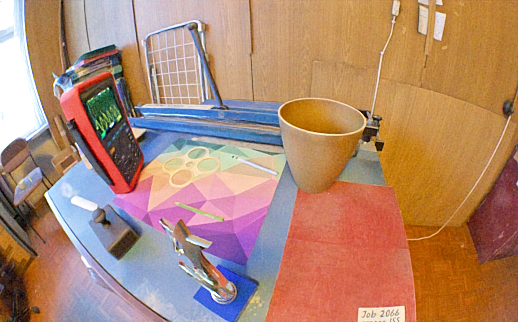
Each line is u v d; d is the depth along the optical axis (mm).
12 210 616
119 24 861
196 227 302
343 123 349
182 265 132
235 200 356
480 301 362
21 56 592
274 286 219
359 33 618
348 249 257
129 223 297
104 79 298
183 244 113
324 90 797
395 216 296
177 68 958
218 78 929
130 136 402
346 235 279
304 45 722
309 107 368
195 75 955
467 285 505
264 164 447
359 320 161
